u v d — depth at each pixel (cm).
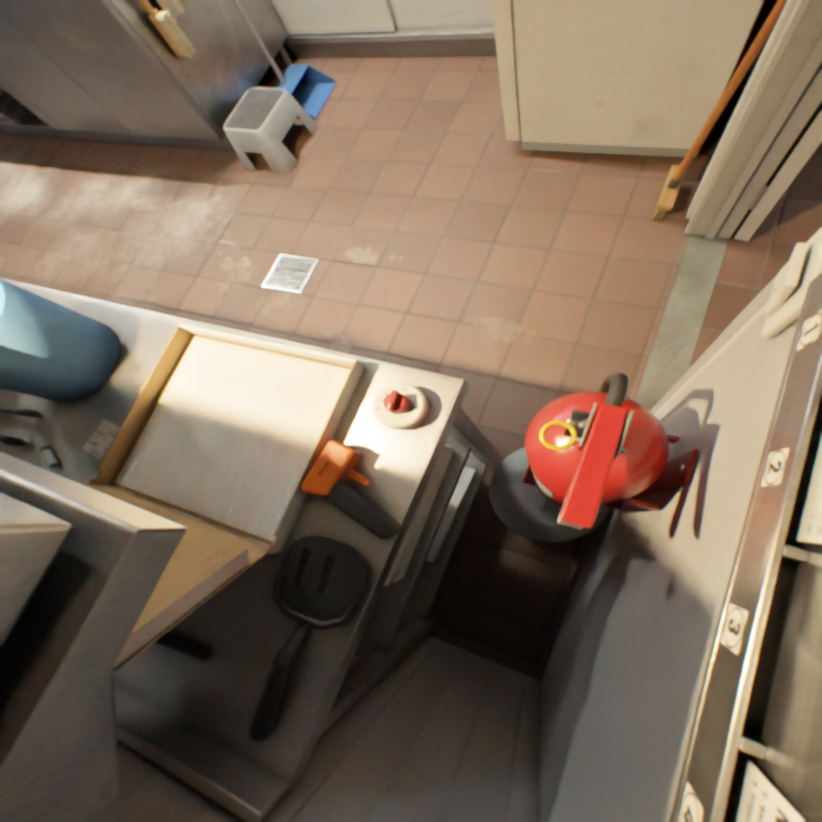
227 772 54.3
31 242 248.4
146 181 242.2
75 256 236.2
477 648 128.3
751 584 21.8
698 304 152.2
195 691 61.7
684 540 43.5
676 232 162.4
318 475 62.9
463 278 176.7
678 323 151.7
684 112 150.8
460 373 164.4
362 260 190.9
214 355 78.8
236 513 68.2
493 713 93.5
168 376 79.9
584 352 156.2
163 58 183.1
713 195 140.6
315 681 58.5
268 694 56.1
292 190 214.1
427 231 187.9
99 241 235.5
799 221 153.2
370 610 62.4
